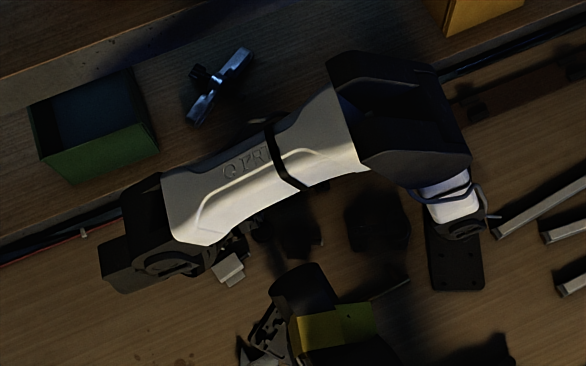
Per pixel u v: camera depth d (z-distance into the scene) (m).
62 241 0.872
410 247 0.840
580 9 0.967
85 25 0.601
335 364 0.521
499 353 0.780
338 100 0.447
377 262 0.835
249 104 0.920
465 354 0.782
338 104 0.446
